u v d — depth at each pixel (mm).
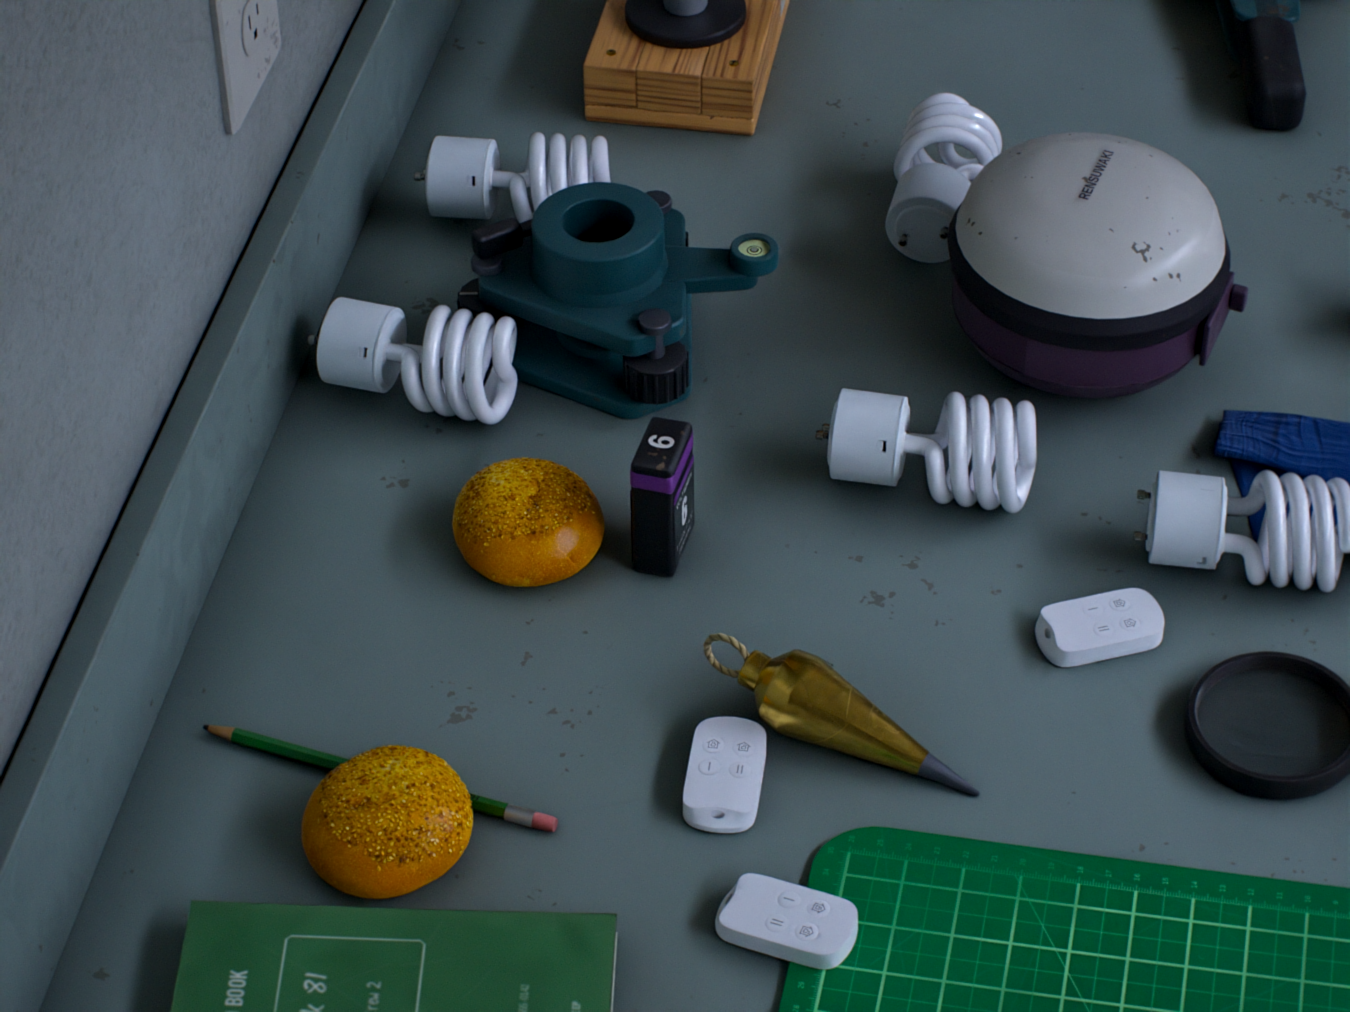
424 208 1593
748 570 1373
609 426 1452
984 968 1187
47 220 1147
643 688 1315
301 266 1464
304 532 1397
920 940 1199
